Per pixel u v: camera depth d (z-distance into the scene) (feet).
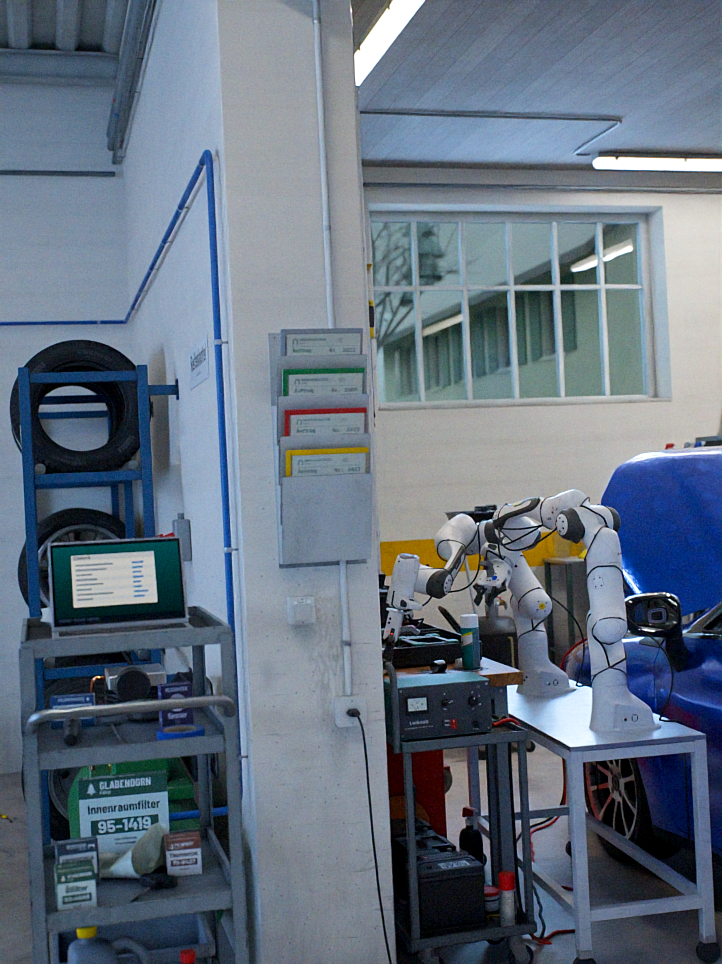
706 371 26.660
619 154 24.604
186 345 15.201
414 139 23.024
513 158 24.738
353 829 11.963
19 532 23.094
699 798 12.539
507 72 19.470
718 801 13.621
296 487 11.497
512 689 15.763
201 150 13.136
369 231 24.859
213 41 11.983
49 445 17.028
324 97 11.997
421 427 25.058
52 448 17.036
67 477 15.914
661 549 16.044
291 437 11.468
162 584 10.298
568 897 12.727
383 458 24.852
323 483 11.554
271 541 11.806
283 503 11.503
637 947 13.097
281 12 11.904
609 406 26.087
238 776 9.523
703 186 26.706
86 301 23.456
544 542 25.681
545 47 18.417
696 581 15.605
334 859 11.912
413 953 13.104
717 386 26.720
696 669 13.740
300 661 11.858
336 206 12.011
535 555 25.627
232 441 11.975
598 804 16.551
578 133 23.150
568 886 15.142
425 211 25.843
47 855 10.983
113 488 23.272
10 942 14.137
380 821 12.031
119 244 23.624
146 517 16.122
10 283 23.118
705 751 12.558
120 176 23.647
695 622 14.261
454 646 14.581
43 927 9.150
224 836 13.866
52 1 21.025
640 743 12.424
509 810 13.960
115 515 23.274
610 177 26.169
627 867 15.761
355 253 12.051
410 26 17.307
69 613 10.052
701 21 17.653
